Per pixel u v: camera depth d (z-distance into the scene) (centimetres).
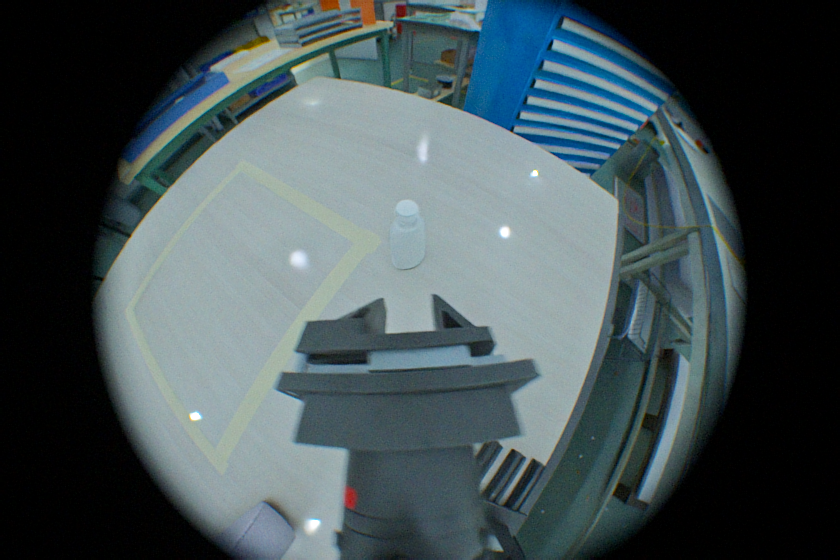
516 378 5.6
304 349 6.9
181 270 27.7
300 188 33.6
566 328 27.9
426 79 178.0
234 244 29.7
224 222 31.1
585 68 43.3
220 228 30.7
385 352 6.9
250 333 25.5
